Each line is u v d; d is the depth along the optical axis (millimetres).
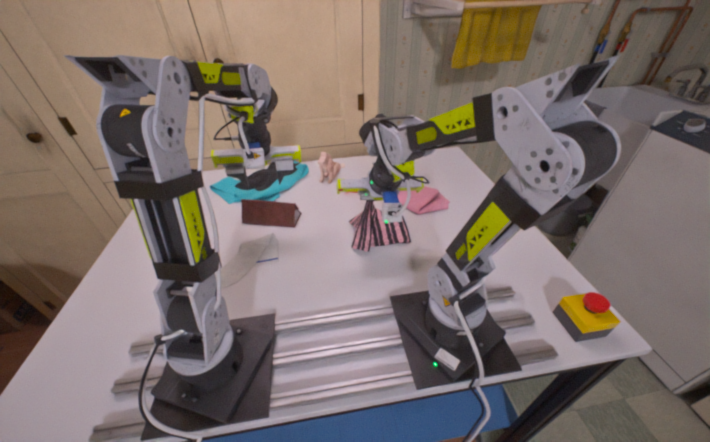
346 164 1117
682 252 1127
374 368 533
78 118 978
